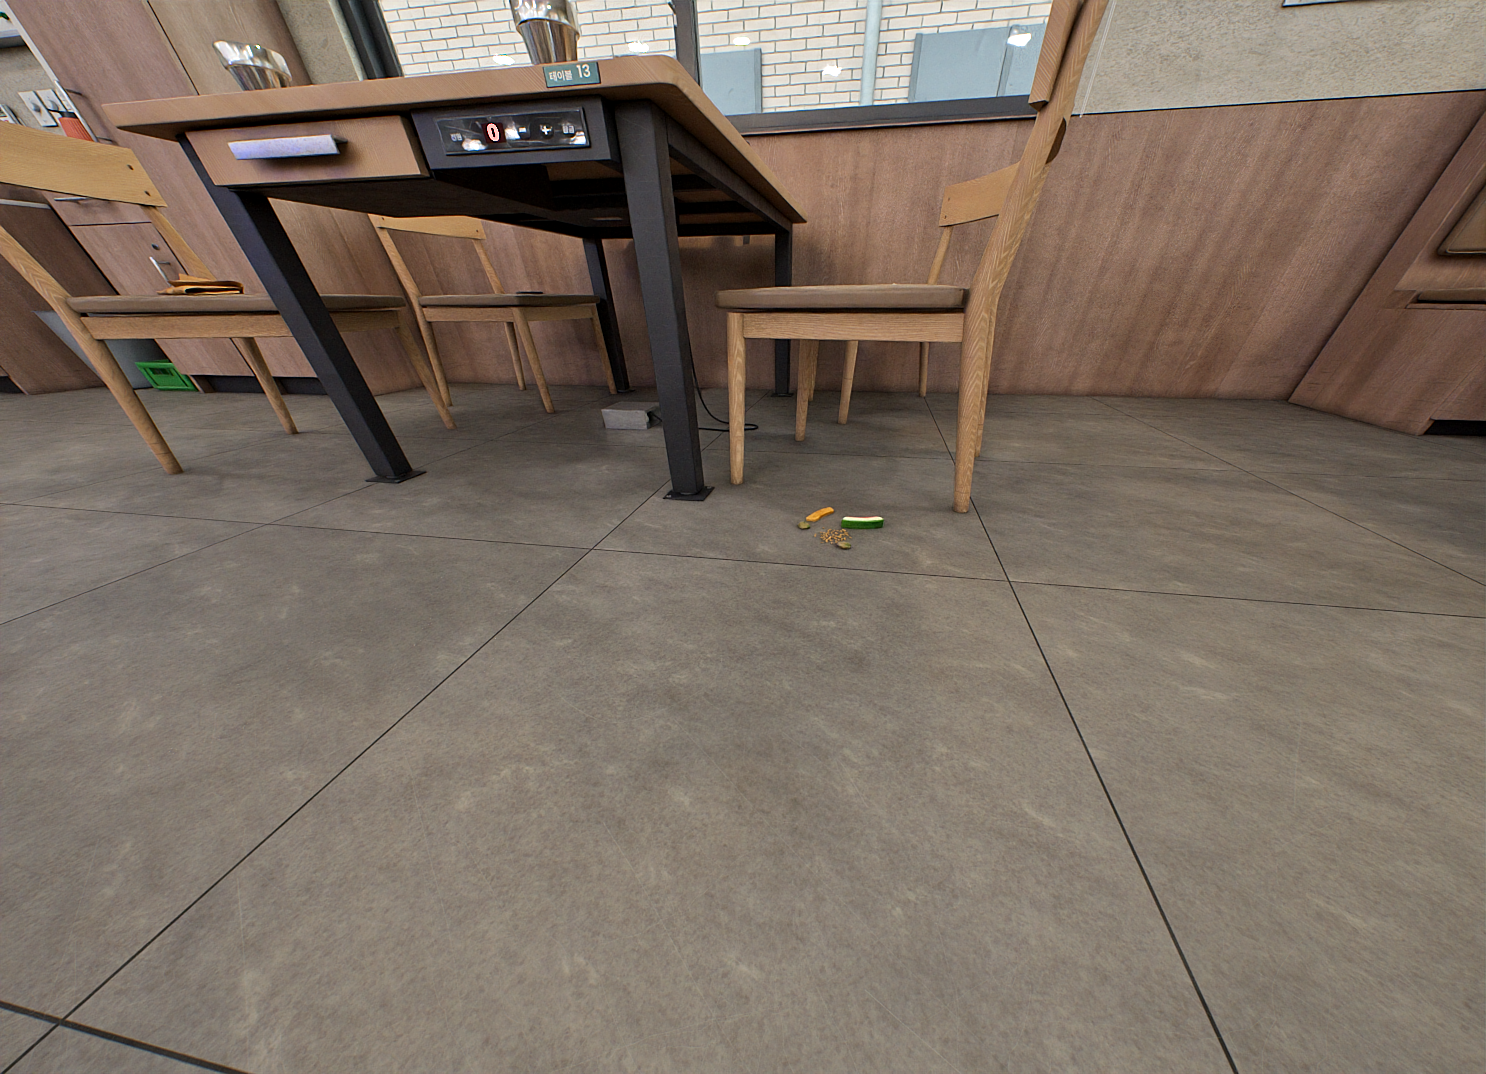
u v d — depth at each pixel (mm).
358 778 405
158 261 1713
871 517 834
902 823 367
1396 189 1408
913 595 645
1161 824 364
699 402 1839
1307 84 1313
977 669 517
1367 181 1407
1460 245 1323
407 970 289
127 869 342
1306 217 1476
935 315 724
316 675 517
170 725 458
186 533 837
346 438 1403
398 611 622
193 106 647
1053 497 951
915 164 1550
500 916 314
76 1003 277
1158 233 1556
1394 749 422
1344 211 1454
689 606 627
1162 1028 263
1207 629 575
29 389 2108
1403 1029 262
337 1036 263
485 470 1131
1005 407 1712
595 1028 265
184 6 1364
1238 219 1504
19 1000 278
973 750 425
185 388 2149
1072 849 349
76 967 292
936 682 500
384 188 734
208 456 1252
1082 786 393
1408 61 1261
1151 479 1039
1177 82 1350
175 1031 266
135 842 359
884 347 1907
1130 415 1583
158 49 1346
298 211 1684
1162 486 1001
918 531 820
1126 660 528
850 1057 254
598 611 618
